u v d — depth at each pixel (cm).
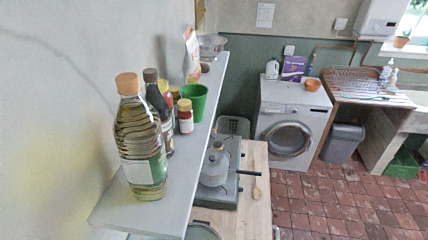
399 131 207.4
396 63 219.8
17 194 30.3
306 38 219.6
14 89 28.4
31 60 30.3
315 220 201.4
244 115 284.5
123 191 51.3
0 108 26.9
